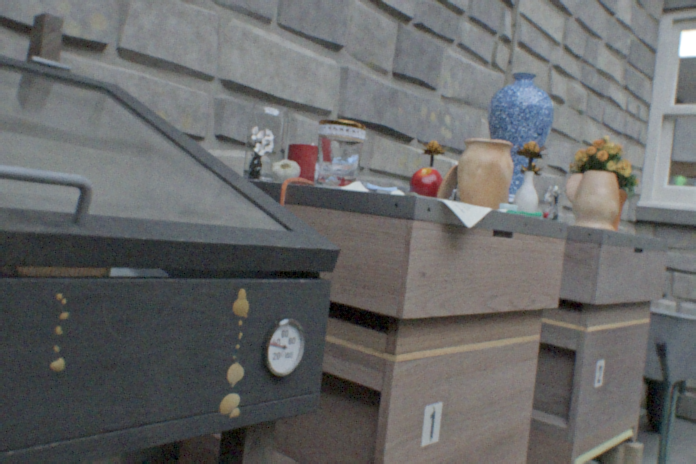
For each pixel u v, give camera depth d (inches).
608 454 67.61
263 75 61.43
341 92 70.81
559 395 57.51
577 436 55.90
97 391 20.94
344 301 35.86
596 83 121.63
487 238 39.11
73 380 20.29
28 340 19.12
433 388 37.49
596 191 57.09
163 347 22.68
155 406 22.65
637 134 141.43
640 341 67.27
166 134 35.67
